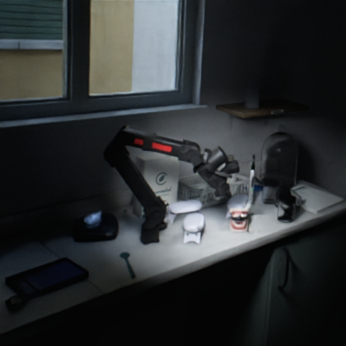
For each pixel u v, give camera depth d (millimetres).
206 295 2514
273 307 2253
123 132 1859
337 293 2575
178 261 1860
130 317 2342
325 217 2369
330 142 3213
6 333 1467
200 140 2505
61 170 2066
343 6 3073
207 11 2403
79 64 2095
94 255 1863
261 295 2262
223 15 2470
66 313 1573
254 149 2767
